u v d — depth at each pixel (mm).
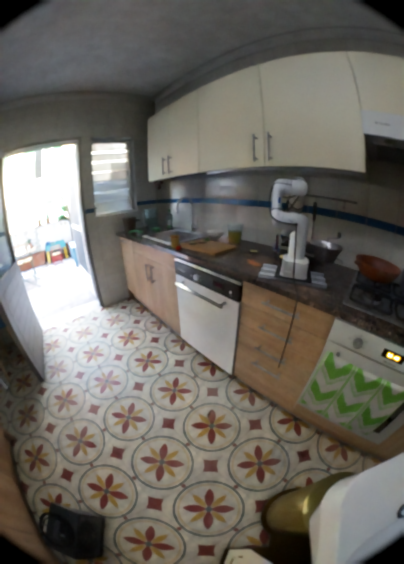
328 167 706
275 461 785
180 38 694
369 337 547
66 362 1486
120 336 1890
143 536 351
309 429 937
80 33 346
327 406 678
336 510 127
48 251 4400
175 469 781
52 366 1409
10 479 294
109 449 847
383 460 507
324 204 1053
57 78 783
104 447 852
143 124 1923
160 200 2405
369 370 557
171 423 1077
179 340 1857
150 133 1607
